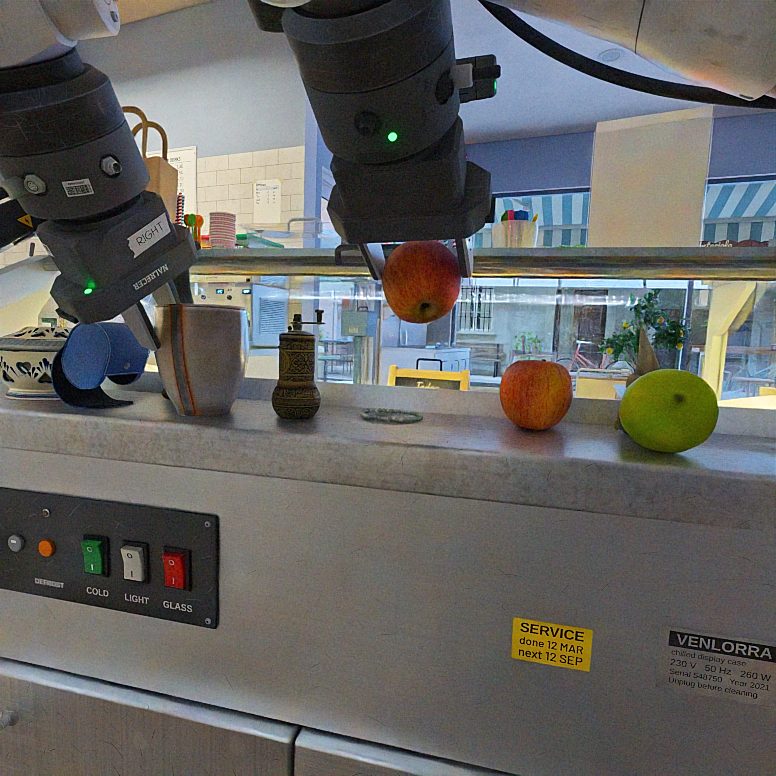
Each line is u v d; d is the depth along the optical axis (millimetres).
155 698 476
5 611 515
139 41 3507
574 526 374
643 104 4447
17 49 271
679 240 990
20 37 268
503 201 6233
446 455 376
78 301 360
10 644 517
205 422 439
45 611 502
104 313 372
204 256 1038
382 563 413
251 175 3267
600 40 3529
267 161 3214
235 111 3269
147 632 475
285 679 445
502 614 393
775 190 5293
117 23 300
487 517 389
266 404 559
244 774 447
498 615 394
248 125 3242
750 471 337
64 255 350
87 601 483
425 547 403
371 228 352
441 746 416
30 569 496
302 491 423
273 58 3133
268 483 430
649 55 200
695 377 361
